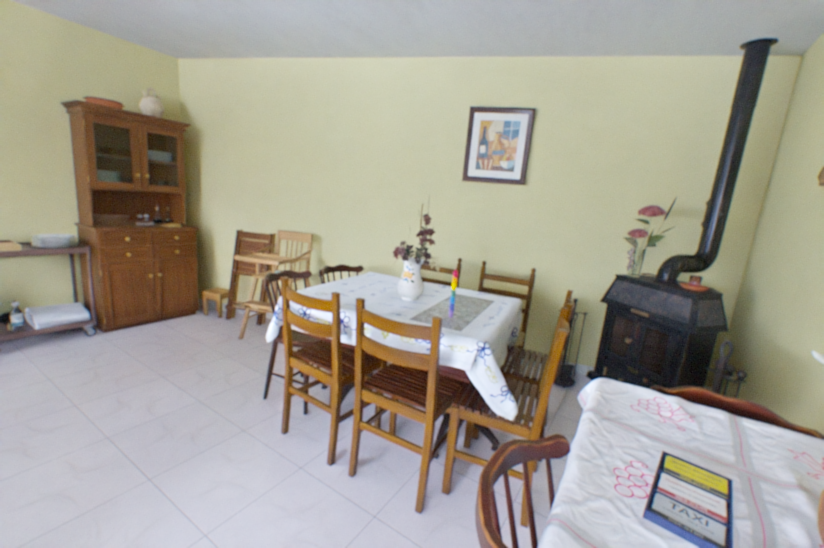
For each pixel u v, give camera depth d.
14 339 2.788
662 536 0.634
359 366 1.608
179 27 2.774
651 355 2.347
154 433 1.892
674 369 2.225
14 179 2.729
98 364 2.529
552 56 2.712
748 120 2.304
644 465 0.814
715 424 0.998
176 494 1.535
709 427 0.986
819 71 2.020
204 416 2.065
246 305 3.046
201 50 3.215
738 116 2.320
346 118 3.179
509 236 3.011
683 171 2.638
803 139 2.046
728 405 1.163
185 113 3.563
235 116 3.436
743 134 2.321
